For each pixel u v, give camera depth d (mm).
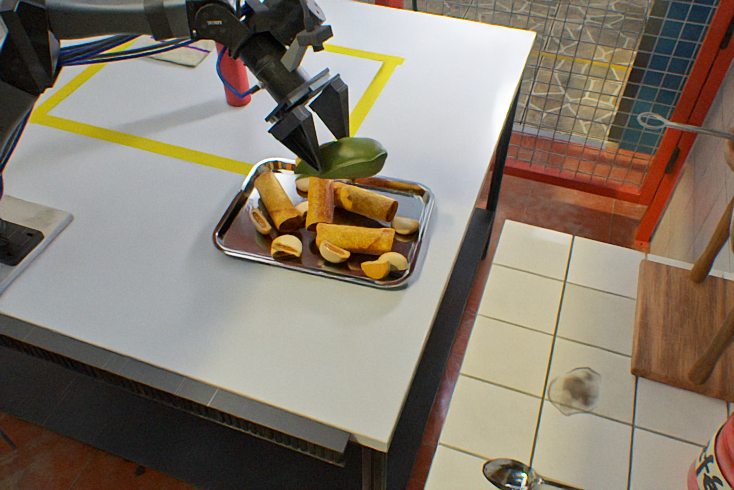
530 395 785
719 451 637
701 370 756
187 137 1261
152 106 1335
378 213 1051
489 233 2027
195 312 960
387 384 875
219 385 874
